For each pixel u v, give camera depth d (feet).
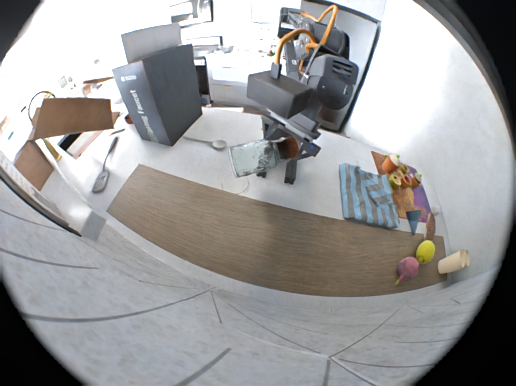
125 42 0.741
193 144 1.805
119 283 0.226
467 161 0.705
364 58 3.781
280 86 0.466
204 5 4.277
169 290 0.397
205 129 1.996
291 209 1.313
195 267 0.984
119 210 1.200
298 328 0.332
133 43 0.824
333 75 0.492
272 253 1.076
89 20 2.987
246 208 1.311
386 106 3.287
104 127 0.823
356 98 5.496
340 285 0.878
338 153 1.802
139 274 0.389
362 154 1.827
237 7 4.401
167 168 1.561
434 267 0.712
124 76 1.058
